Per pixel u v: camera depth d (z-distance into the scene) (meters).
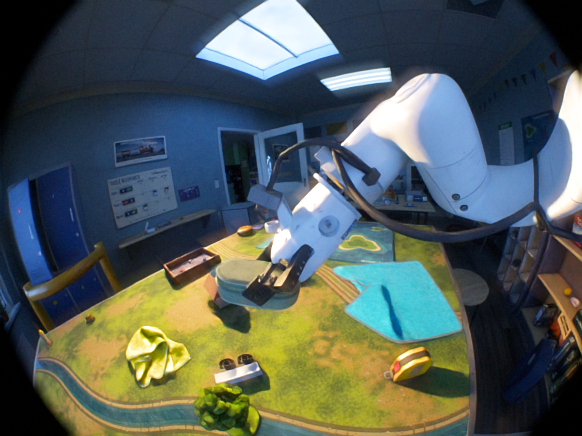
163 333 0.324
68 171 0.563
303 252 0.175
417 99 0.085
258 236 1.073
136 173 1.455
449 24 0.551
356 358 0.291
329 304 0.471
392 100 0.121
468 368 0.164
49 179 0.387
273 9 0.866
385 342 0.312
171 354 0.282
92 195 1.007
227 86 2.098
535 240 0.614
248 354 0.311
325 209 0.169
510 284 0.912
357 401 0.196
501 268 1.119
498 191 0.095
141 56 0.752
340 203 0.168
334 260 0.704
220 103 2.359
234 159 7.244
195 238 2.270
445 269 0.498
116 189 1.257
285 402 0.212
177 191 1.990
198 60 1.255
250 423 0.163
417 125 0.095
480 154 0.089
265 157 3.297
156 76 1.193
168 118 1.691
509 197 0.082
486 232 0.068
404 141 0.120
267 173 3.389
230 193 4.945
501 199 0.090
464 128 0.079
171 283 0.611
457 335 0.253
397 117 0.108
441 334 0.275
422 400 0.154
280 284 0.156
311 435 0.143
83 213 0.904
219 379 0.237
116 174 1.245
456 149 0.091
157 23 0.484
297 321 0.422
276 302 0.218
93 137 0.890
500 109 1.075
